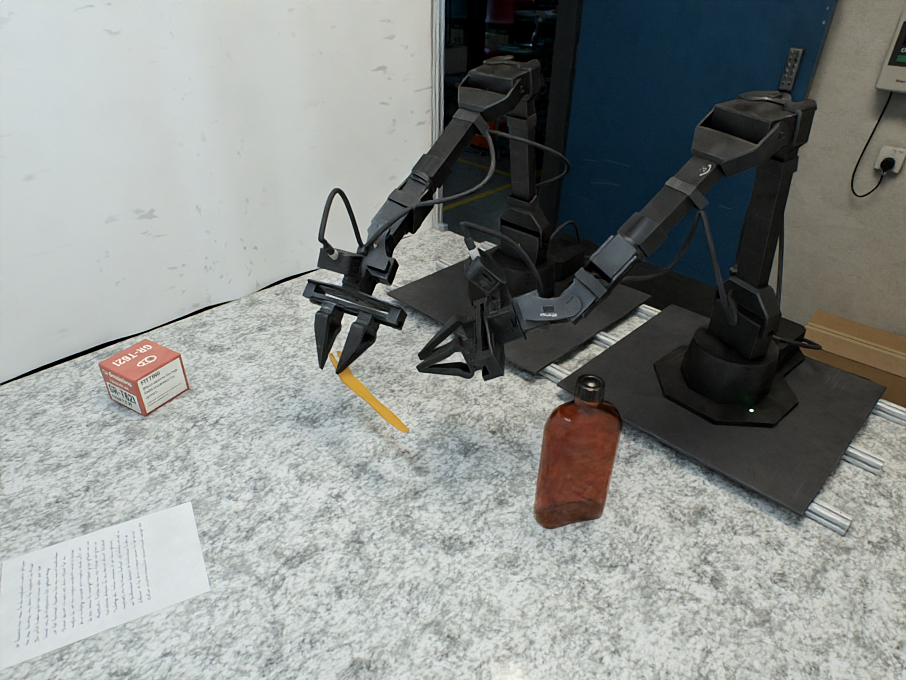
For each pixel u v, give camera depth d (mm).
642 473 861
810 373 1026
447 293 1241
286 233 1301
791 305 2552
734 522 790
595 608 684
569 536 767
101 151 983
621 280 779
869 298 2340
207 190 1131
